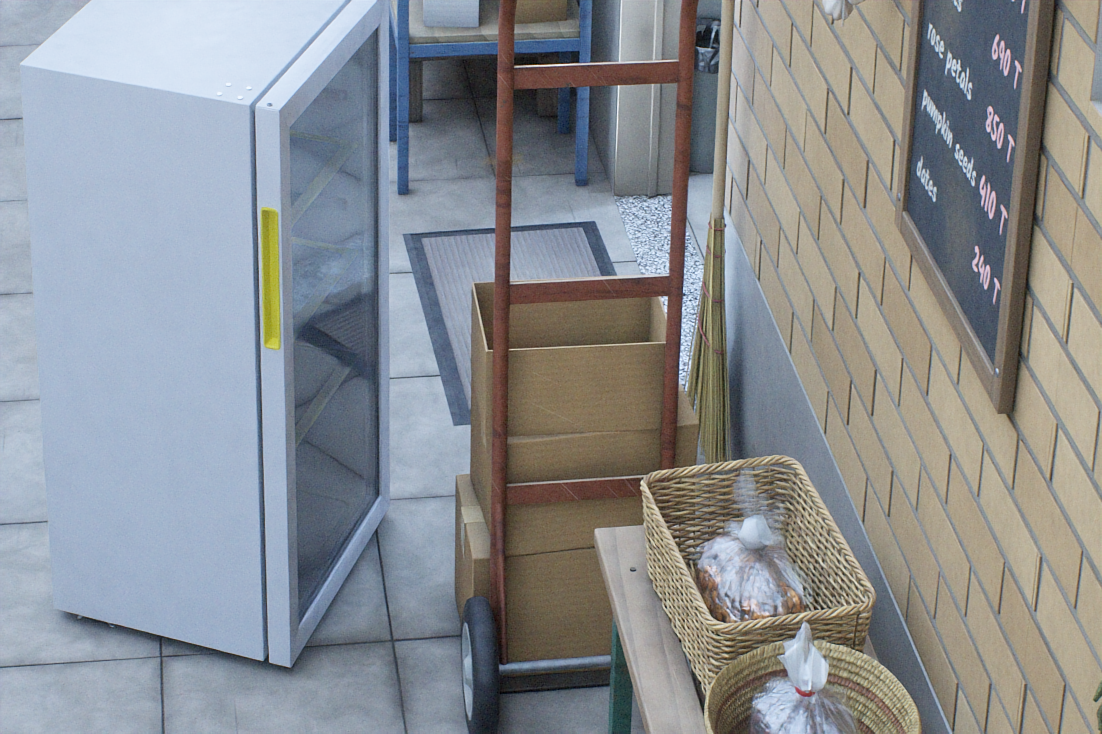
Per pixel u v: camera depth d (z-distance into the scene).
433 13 5.526
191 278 3.925
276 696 4.119
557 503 4.050
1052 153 2.822
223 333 3.944
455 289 5.257
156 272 3.941
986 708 3.136
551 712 4.107
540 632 4.142
